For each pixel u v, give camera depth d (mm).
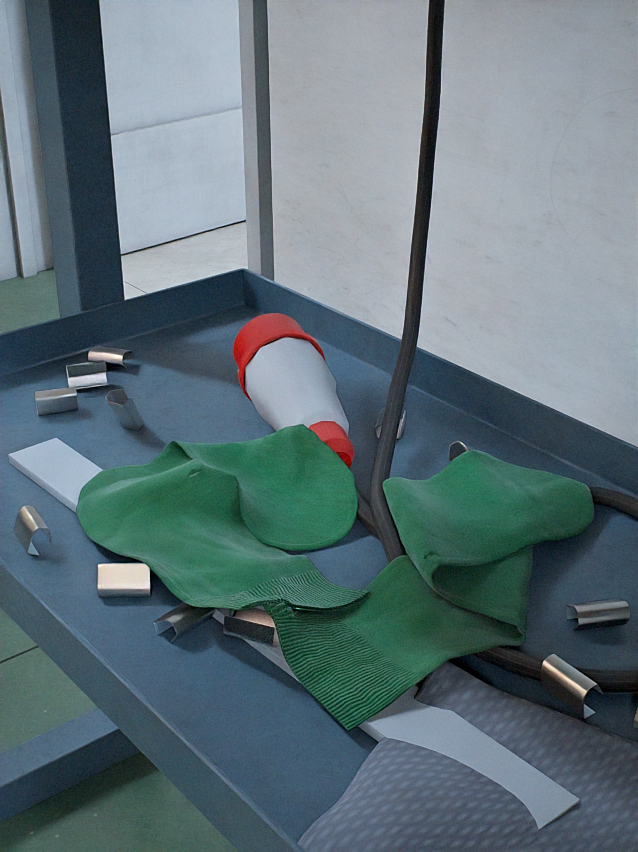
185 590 651
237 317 1031
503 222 1210
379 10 1260
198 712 591
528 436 827
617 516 746
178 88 2389
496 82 1164
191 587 656
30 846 1076
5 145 2216
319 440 765
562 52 1092
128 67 2297
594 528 734
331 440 769
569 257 1156
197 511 732
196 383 917
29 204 2291
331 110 1367
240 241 2501
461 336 1307
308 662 606
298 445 771
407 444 830
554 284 1181
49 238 2342
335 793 543
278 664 619
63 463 795
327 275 1462
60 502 766
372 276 1396
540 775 541
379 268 1382
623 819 520
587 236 1132
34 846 1076
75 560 708
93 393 904
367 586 668
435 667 588
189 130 2423
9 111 2189
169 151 2407
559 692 587
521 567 674
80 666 600
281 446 778
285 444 776
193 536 711
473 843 500
